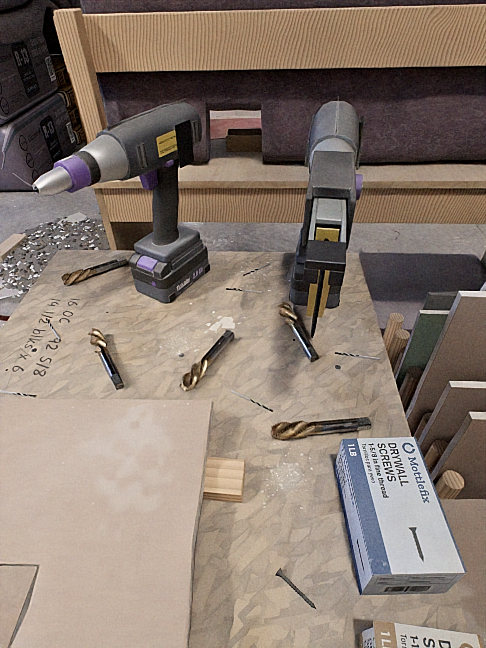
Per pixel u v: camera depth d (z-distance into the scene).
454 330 0.705
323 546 0.369
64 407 0.449
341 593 0.342
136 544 0.342
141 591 0.316
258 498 0.403
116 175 0.478
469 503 0.697
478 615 0.579
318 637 0.320
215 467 0.409
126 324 0.601
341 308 0.616
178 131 0.516
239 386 0.509
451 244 2.257
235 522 0.387
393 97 0.818
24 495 0.376
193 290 0.658
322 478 0.417
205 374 0.525
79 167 0.438
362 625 0.325
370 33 0.722
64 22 0.705
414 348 0.926
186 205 0.936
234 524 0.386
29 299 0.651
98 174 0.458
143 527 0.352
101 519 0.358
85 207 2.708
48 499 0.373
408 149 0.882
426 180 0.857
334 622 0.327
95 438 0.419
